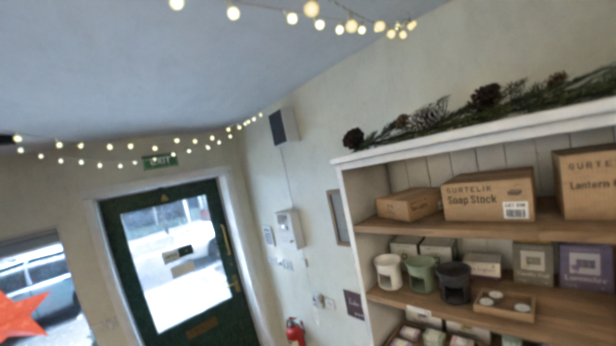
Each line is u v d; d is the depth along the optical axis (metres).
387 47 0.923
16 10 0.379
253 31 0.721
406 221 0.722
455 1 0.697
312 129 1.349
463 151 0.782
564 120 0.363
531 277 0.616
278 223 1.676
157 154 1.626
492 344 0.748
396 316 0.984
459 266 0.692
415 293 0.758
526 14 0.569
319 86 1.242
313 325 1.775
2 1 0.362
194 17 0.579
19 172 1.053
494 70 0.673
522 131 0.419
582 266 0.521
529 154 0.635
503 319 0.529
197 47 0.727
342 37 0.878
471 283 0.723
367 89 1.038
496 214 0.539
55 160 1.183
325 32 0.820
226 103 1.349
